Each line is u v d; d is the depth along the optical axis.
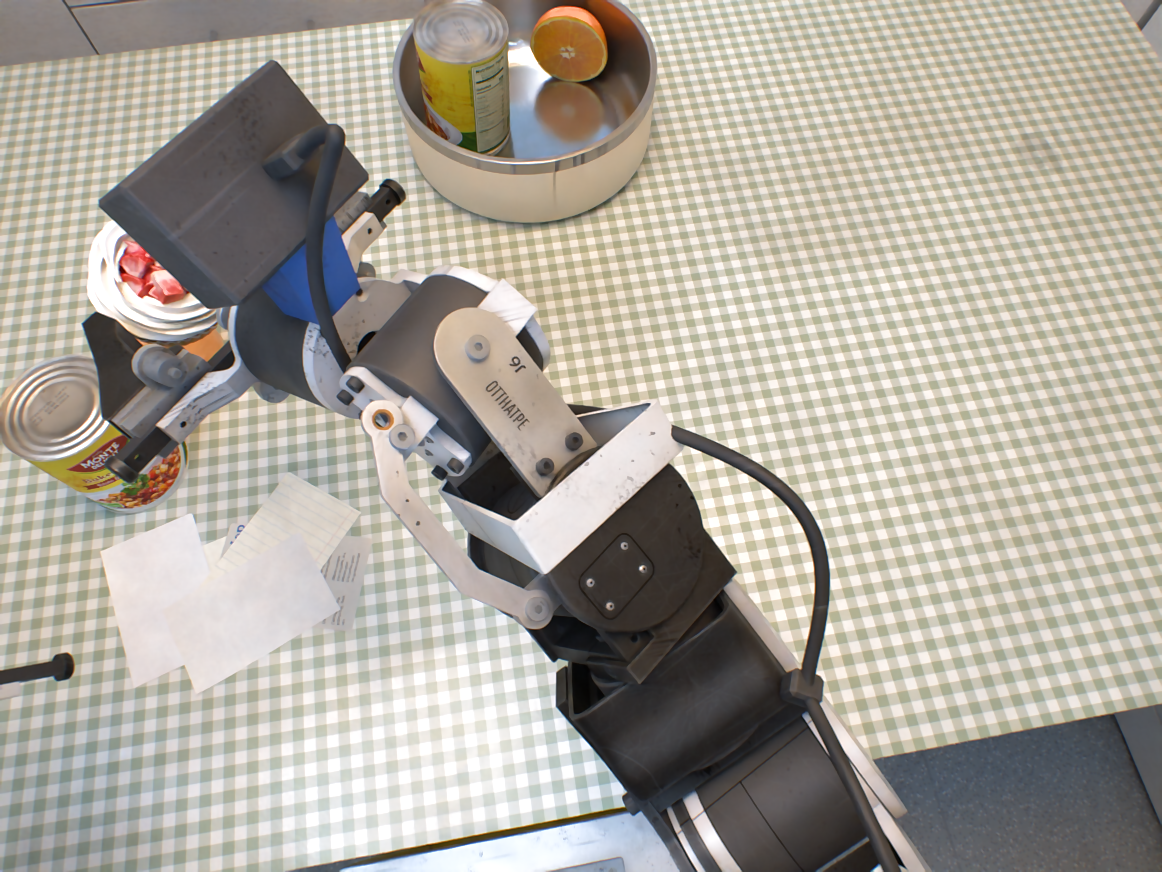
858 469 0.590
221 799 0.496
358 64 0.767
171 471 0.569
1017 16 0.798
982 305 0.652
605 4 0.694
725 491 0.583
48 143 0.724
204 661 0.530
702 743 0.278
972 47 0.779
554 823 1.101
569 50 0.711
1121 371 0.626
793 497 0.262
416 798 0.496
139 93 0.751
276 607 0.543
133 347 0.360
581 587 0.253
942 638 0.538
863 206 0.695
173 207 0.230
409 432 0.250
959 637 0.539
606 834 0.796
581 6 0.711
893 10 0.801
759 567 0.559
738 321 0.645
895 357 0.631
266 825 0.490
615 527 0.262
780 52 0.776
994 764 1.260
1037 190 0.703
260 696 0.522
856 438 0.601
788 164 0.715
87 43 1.025
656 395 0.616
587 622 0.253
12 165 0.713
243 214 0.243
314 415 0.608
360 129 0.732
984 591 0.552
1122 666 0.531
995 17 0.798
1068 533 0.570
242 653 0.532
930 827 1.222
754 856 0.291
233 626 0.538
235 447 0.597
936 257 0.672
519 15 0.731
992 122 0.737
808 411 0.611
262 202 0.247
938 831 1.219
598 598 0.255
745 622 0.282
